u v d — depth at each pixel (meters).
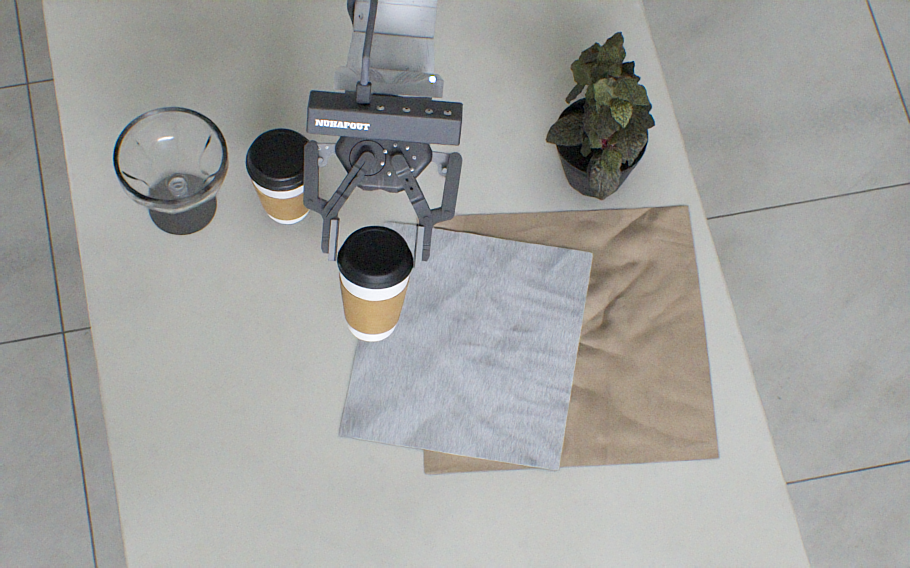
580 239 1.954
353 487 1.843
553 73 2.036
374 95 1.638
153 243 1.948
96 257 1.940
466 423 1.869
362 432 1.864
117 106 2.013
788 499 1.843
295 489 1.841
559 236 1.955
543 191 1.977
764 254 2.753
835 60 2.888
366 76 1.609
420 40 1.715
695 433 1.869
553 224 1.961
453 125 1.620
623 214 1.966
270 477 1.846
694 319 1.919
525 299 1.924
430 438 1.862
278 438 1.862
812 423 2.647
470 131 2.005
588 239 1.954
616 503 1.839
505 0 2.073
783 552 1.821
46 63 2.870
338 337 1.907
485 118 2.012
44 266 2.732
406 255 1.756
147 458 1.852
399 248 1.763
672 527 1.830
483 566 1.812
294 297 1.925
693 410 1.878
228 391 1.882
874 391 2.668
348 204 1.968
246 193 1.972
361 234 1.769
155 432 1.864
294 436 1.863
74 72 2.029
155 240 1.949
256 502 1.835
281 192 1.873
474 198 1.973
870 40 2.903
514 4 2.071
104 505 2.587
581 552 1.819
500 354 1.899
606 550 1.820
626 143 1.815
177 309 1.918
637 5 2.072
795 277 2.738
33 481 2.599
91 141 1.995
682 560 1.817
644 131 1.814
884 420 2.650
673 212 1.968
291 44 2.047
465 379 1.888
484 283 1.931
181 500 1.835
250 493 1.839
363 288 1.751
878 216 2.780
